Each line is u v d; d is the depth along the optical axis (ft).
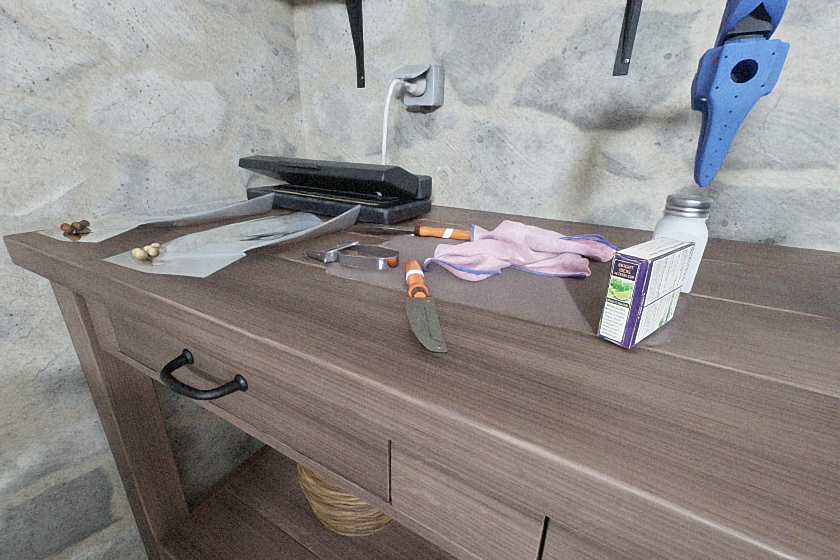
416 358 0.946
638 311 0.948
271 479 3.025
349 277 1.433
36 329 2.115
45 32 1.924
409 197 2.401
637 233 2.171
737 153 1.961
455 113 2.625
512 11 2.269
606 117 2.192
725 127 0.966
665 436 0.721
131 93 2.257
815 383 0.888
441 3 2.455
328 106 3.144
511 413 0.769
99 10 2.074
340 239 1.951
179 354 1.602
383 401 0.854
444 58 2.550
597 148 2.261
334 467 1.268
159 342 1.665
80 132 2.101
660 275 0.965
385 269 1.471
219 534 2.623
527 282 1.417
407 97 2.613
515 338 1.047
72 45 2.012
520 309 1.200
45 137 1.992
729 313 1.221
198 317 1.166
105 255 1.642
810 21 1.716
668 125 2.064
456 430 0.768
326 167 2.218
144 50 2.270
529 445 0.695
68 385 2.289
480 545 1.021
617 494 0.630
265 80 2.952
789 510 0.589
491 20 2.339
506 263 1.491
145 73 2.295
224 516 2.741
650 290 0.951
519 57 2.323
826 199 1.857
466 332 1.073
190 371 1.599
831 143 1.794
